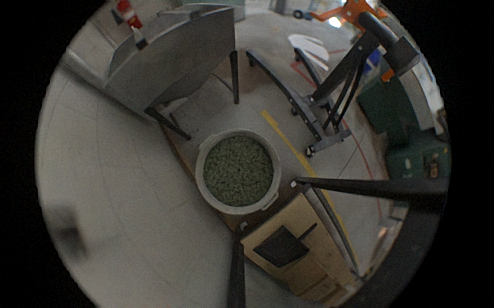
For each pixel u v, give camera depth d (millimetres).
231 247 525
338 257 475
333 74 410
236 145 490
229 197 470
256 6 1195
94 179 127
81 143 103
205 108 813
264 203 429
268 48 912
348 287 354
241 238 528
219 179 482
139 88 245
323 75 883
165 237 252
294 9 950
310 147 690
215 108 813
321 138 643
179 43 211
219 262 352
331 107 672
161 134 738
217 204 444
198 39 237
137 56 151
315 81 737
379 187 163
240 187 471
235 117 805
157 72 252
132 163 313
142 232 193
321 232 507
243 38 936
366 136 812
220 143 503
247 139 496
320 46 968
